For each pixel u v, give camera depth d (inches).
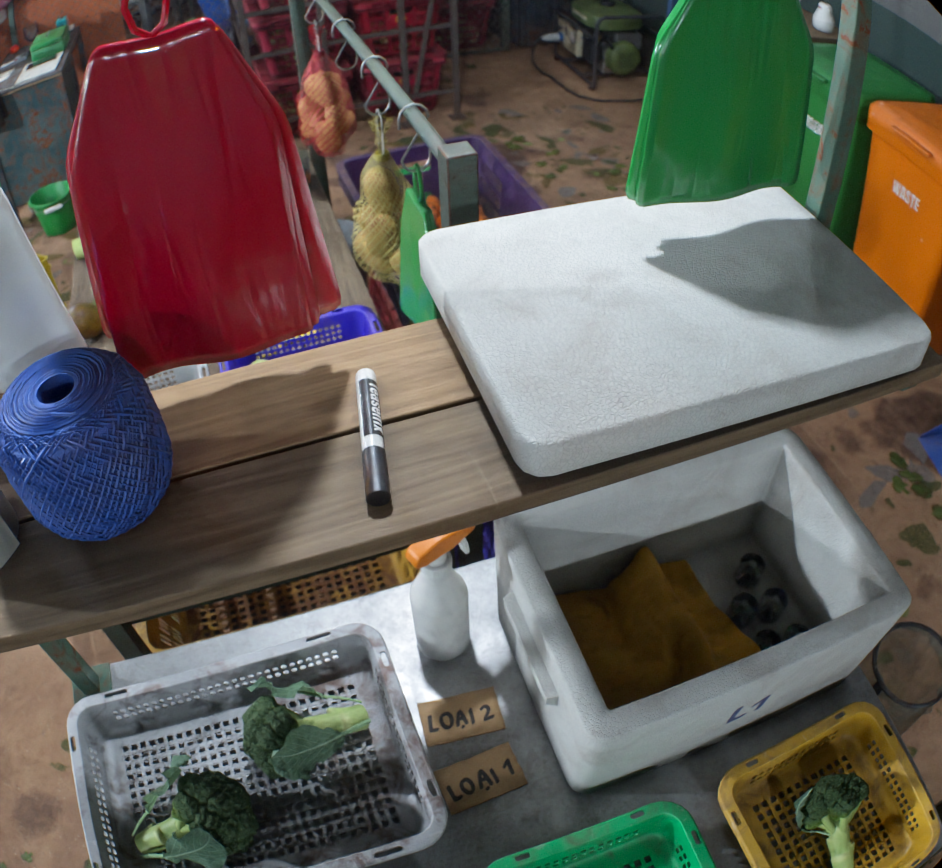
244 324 25.00
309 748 32.88
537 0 172.28
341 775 34.75
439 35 175.45
